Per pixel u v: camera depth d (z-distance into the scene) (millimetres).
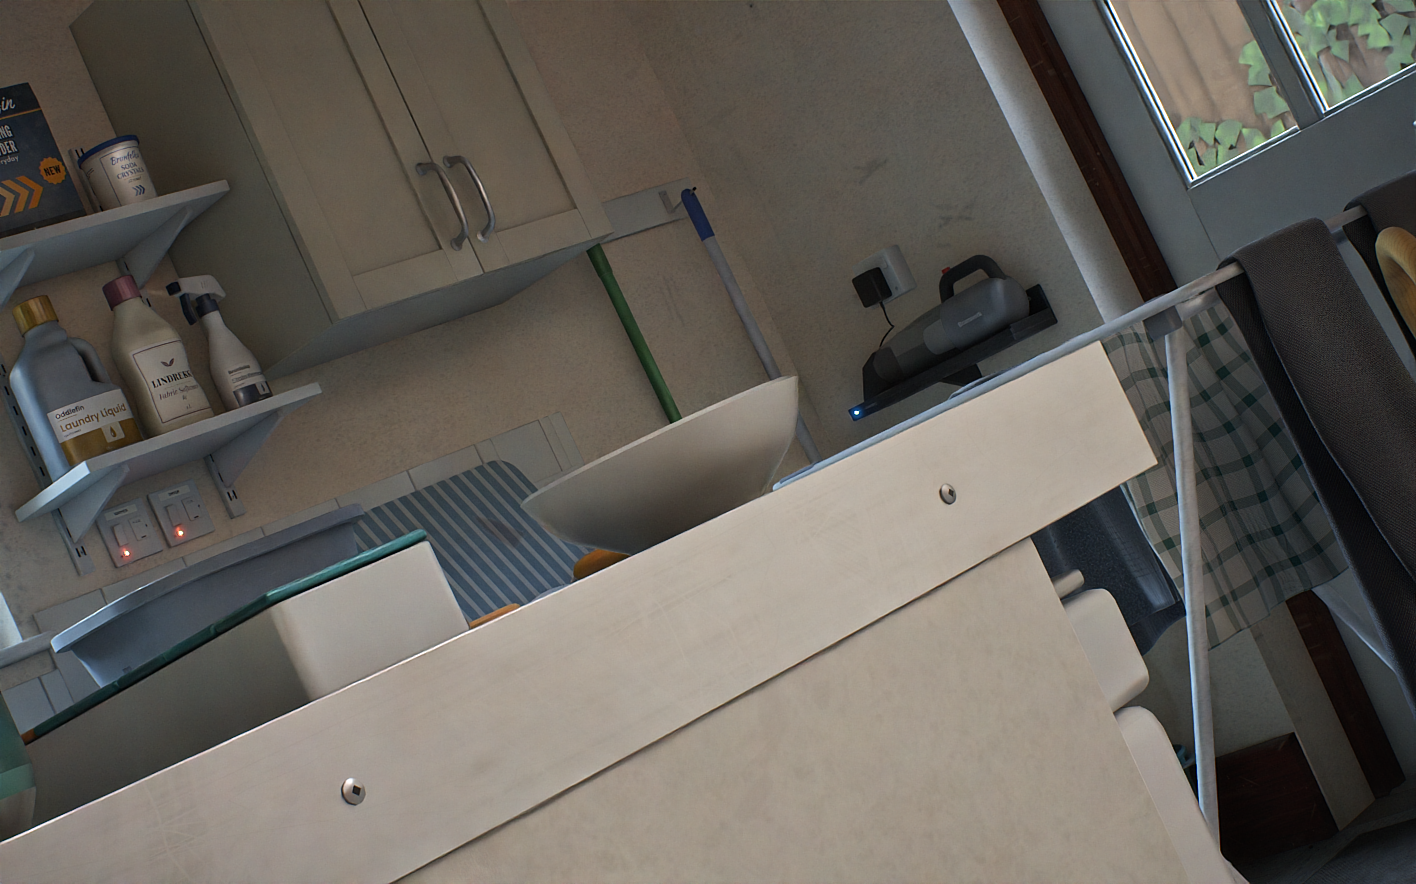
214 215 3666
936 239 4323
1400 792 4136
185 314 3587
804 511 634
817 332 4553
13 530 3422
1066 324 4190
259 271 3630
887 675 635
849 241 4450
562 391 4206
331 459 3836
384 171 3706
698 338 4469
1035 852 648
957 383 4280
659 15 4603
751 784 591
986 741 651
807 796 602
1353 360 2049
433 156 3771
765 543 621
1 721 517
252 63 3601
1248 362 2289
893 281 4356
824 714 615
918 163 4306
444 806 529
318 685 579
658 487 673
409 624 599
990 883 633
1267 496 2239
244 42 3605
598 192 4435
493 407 4092
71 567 3463
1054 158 4214
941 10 4190
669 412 4255
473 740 540
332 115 3678
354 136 3692
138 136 3741
